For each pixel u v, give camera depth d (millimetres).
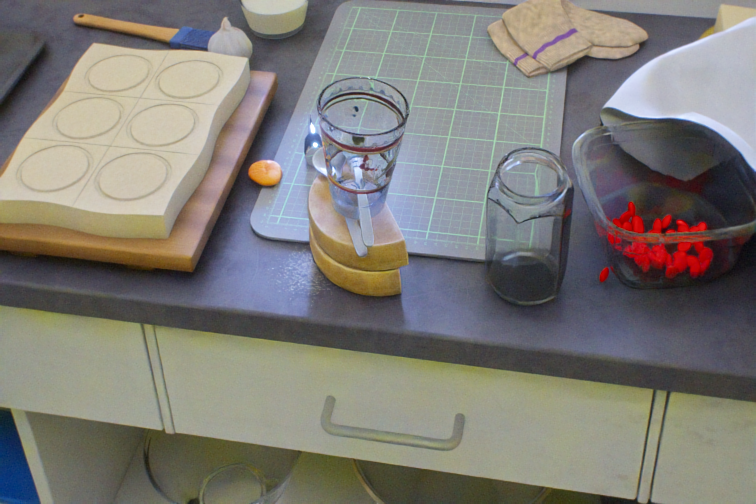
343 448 1057
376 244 917
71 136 1061
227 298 963
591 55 1243
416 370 975
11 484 1356
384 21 1316
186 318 969
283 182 1081
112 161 1030
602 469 1000
